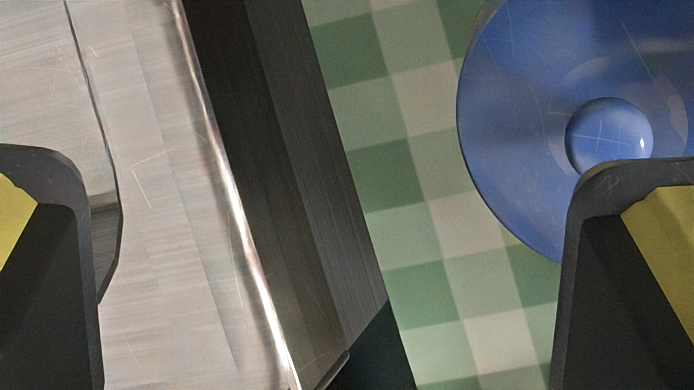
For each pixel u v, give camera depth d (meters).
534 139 0.330
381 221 0.420
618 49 0.323
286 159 0.457
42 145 0.573
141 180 0.420
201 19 0.420
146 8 0.409
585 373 0.099
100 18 0.414
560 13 0.328
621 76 0.323
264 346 0.419
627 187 0.101
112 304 0.428
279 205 0.442
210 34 0.424
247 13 0.460
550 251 0.340
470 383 0.423
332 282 0.473
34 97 0.570
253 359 0.420
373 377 1.371
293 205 0.453
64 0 0.418
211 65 0.420
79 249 0.098
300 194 0.461
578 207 0.102
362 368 1.372
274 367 0.419
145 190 0.420
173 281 0.423
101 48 0.416
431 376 0.425
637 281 0.092
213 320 0.422
